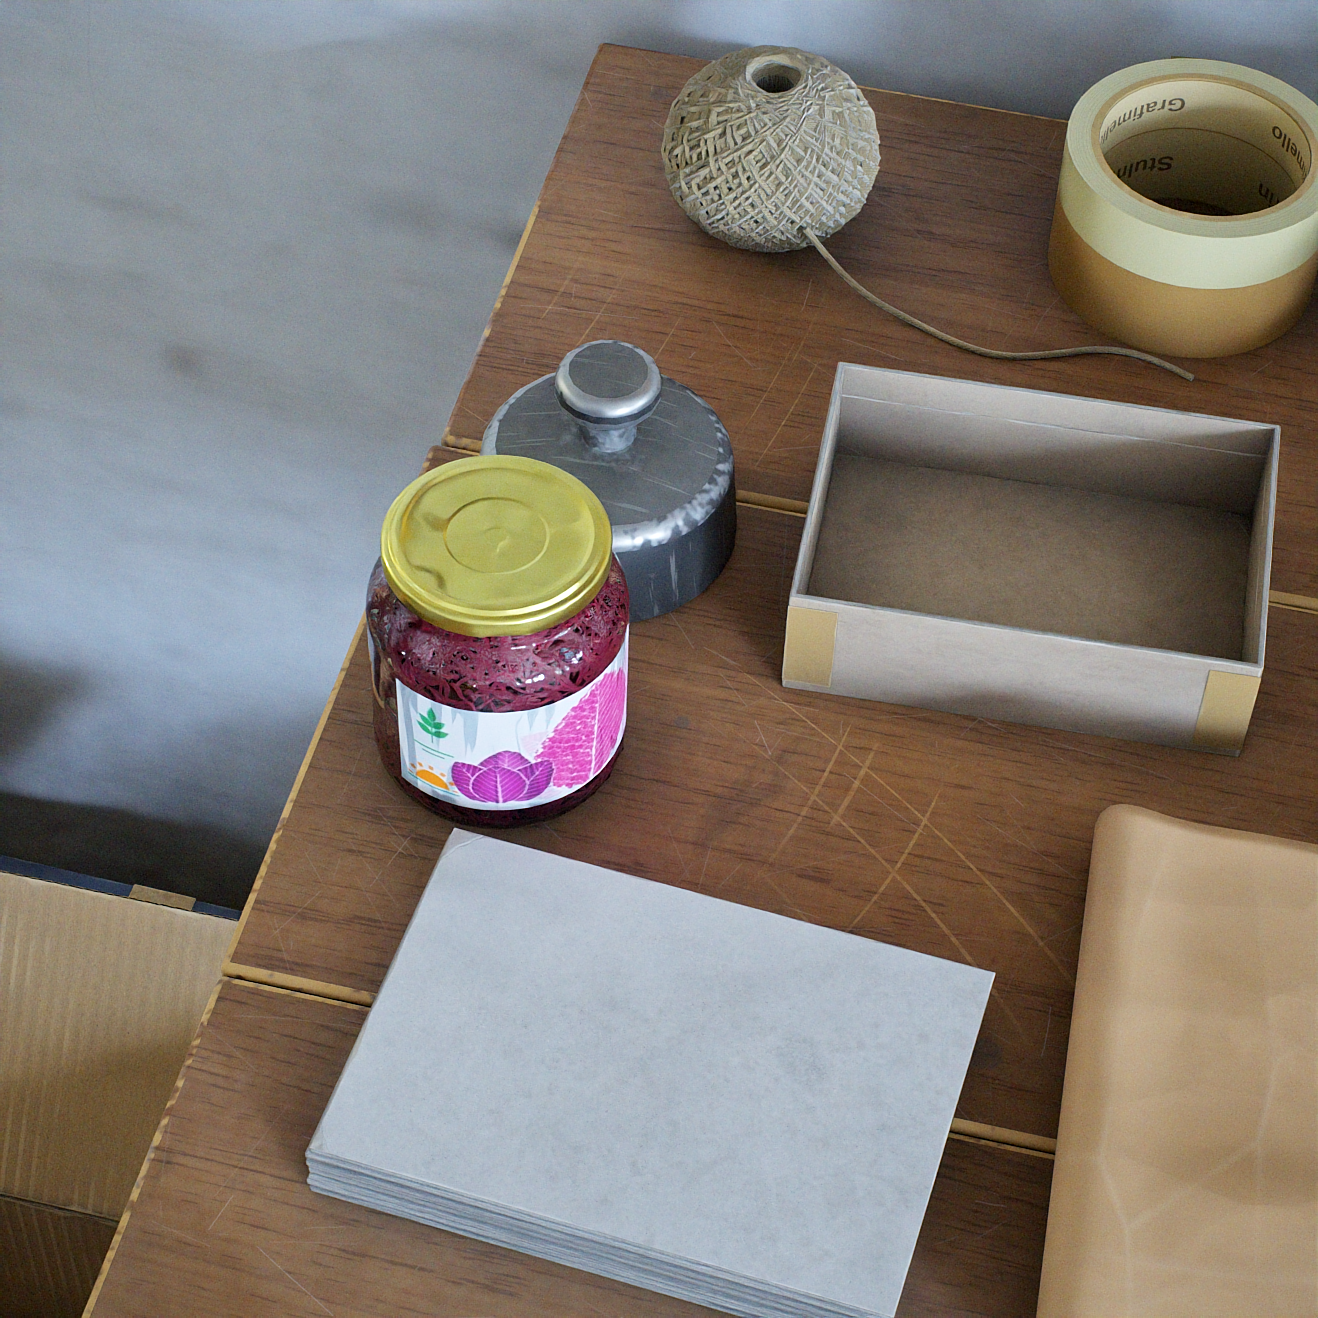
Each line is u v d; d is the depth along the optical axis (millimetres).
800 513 1069
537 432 1022
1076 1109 877
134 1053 1487
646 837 972
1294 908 927
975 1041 899
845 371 1051
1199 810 984
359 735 996
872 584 1042
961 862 969
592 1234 855
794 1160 869
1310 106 1121
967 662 988
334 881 958
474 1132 873
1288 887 932
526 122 1301
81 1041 1491
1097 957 911
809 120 1103
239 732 1675
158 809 1748
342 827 972
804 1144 873
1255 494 1059
